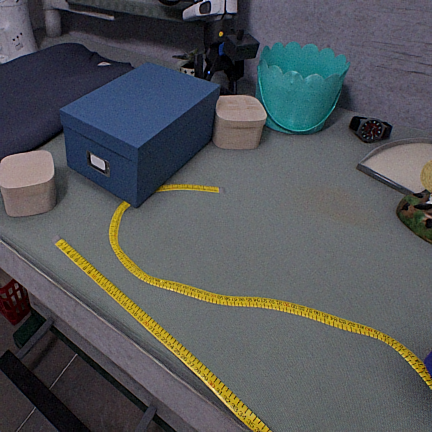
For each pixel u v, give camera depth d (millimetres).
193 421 494
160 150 633
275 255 556
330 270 533
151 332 465
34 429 1149
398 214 611
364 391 408
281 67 897
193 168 726
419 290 504
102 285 521
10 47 1154
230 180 695
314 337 456
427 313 478
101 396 1218
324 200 647
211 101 723
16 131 782
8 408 1196
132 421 1160
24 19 1145
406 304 488
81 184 695
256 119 736
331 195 657
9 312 1457
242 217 619
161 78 763
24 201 615
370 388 410
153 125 618
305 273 530
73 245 579
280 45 870
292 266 540
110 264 549
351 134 808
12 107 888
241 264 544
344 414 391
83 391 1231
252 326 469
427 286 509
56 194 673
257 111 761
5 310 1351
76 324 603
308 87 743
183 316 482
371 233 586
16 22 1132
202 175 708
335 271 531
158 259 555
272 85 787
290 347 447
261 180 693
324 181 687
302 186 677
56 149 787
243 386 414
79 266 547
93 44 1282
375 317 475
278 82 772
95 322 553
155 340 459
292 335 459
